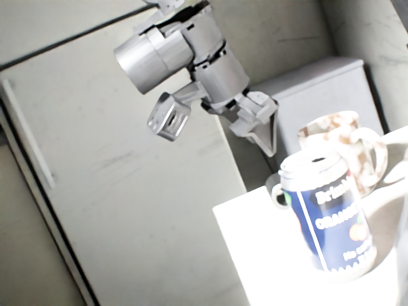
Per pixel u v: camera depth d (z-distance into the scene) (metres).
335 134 0.666
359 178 0.683
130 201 1.756
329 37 2.371
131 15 1.744
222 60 0.639
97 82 1.671
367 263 0.523
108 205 1.751
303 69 2.203
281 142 2.038
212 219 1.797
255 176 2.464
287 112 1.967
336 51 2.384
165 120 0.644
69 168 1.715
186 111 0.651
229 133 2.412
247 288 0.597
